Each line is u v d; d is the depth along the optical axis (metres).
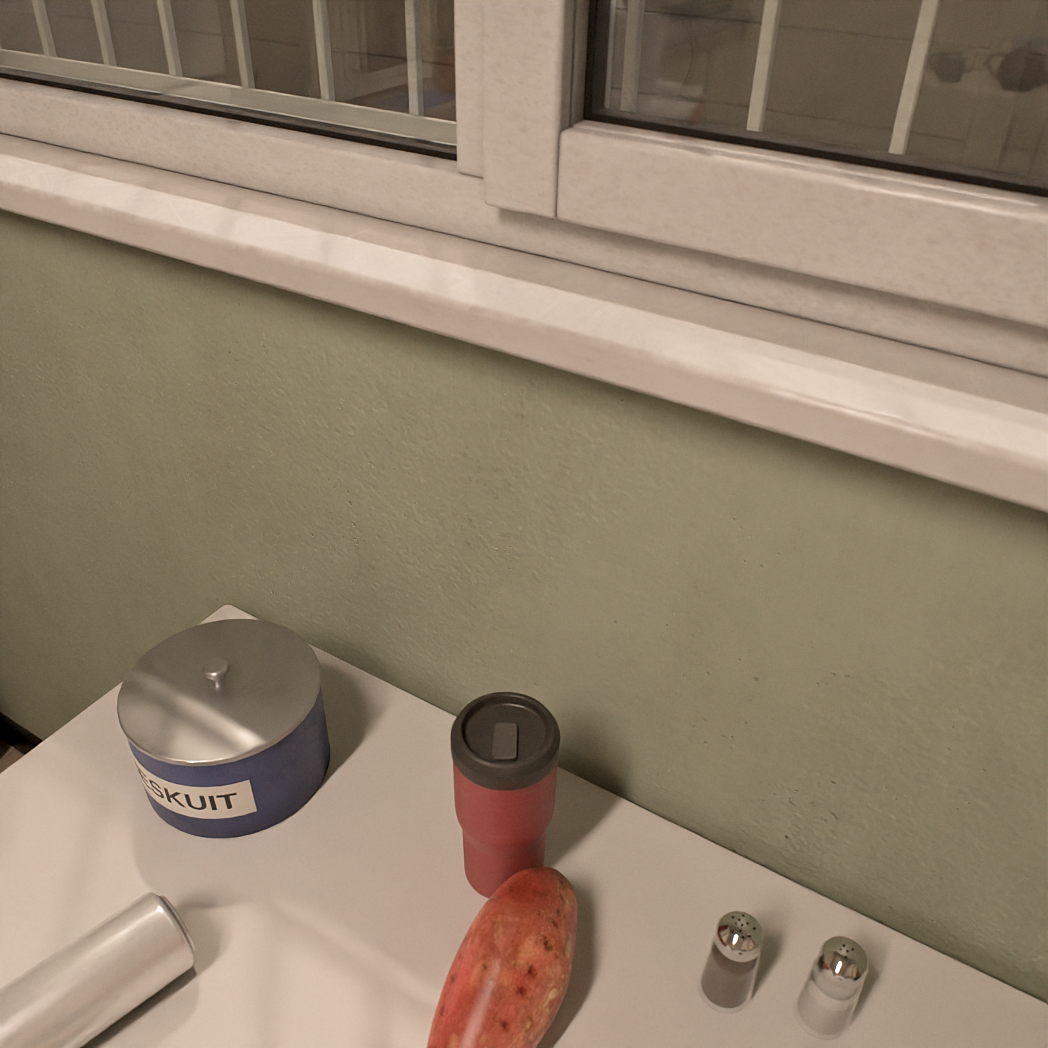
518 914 0.670
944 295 0.553
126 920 0.686
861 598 0.639
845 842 0.763
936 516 0.580
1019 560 0.566
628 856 0.813
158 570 1.158
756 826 0.811
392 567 0.901
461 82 0.677
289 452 0.897
